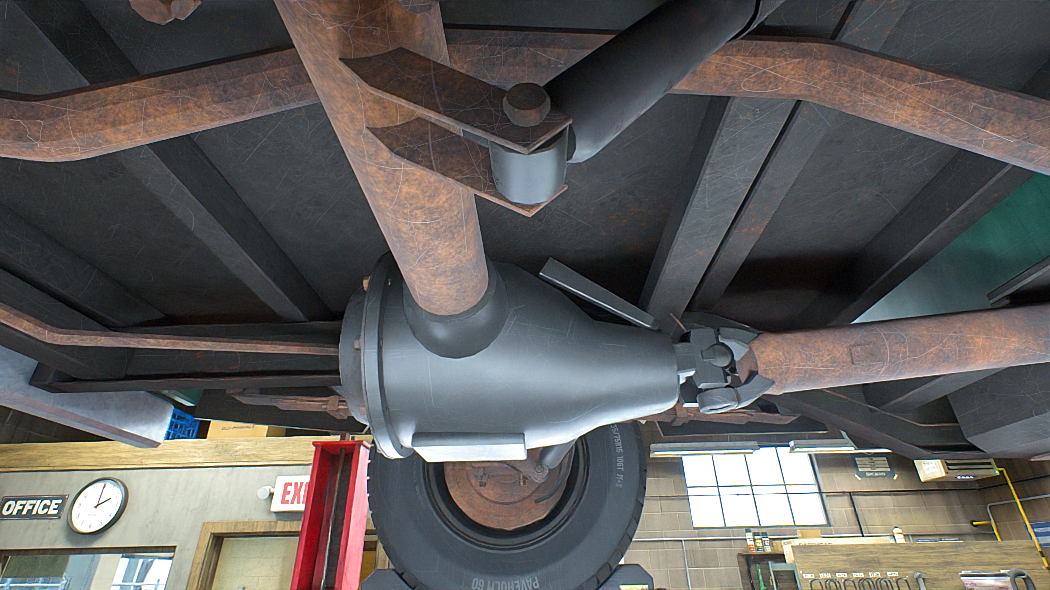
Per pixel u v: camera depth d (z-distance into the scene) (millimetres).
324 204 978
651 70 270
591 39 475
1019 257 949
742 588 5855
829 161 899
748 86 478
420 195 341
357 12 229
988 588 1371
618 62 259
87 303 1130
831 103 479
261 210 990
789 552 4093
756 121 616
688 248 856
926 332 616
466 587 1150
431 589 1157
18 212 982
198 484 3163
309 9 228
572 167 901
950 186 900
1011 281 780
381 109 277
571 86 244
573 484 1309
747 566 5942
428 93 235
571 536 1202
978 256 1036
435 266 418
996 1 649
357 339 549
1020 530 5768
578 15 655
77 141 422
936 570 3722
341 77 259
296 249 1109
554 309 588
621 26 670
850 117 812
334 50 245
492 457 637
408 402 562
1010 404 895
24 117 403
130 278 1203
